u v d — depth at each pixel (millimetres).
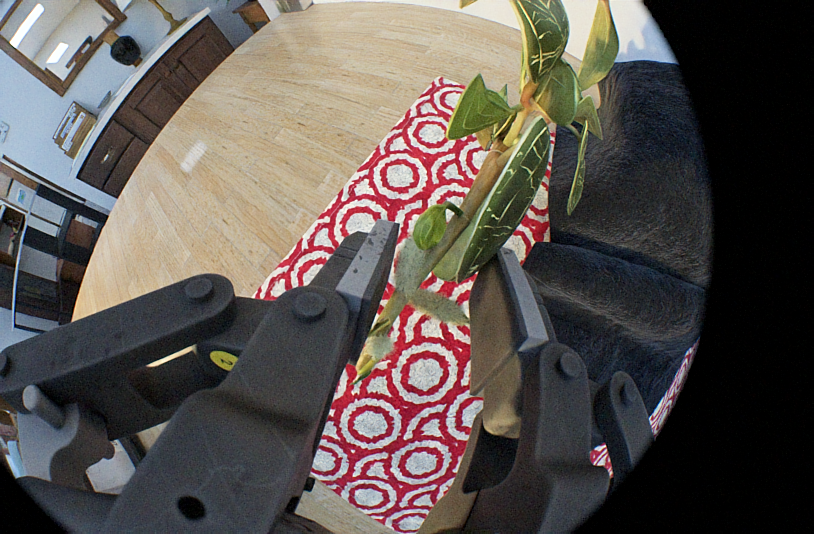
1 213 962
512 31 186
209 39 947
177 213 273
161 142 370
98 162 869
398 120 201
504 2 160
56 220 2813
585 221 83
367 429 127
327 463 124
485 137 70
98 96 912
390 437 119
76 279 1722
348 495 107
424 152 178
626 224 57
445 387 120
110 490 90
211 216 246
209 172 273
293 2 360
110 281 304
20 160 619
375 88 224
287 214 210
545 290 99
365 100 223
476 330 51
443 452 102
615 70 52
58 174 917
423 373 129
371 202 181
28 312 964
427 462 102
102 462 115
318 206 201
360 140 208
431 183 168
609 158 67
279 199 218
